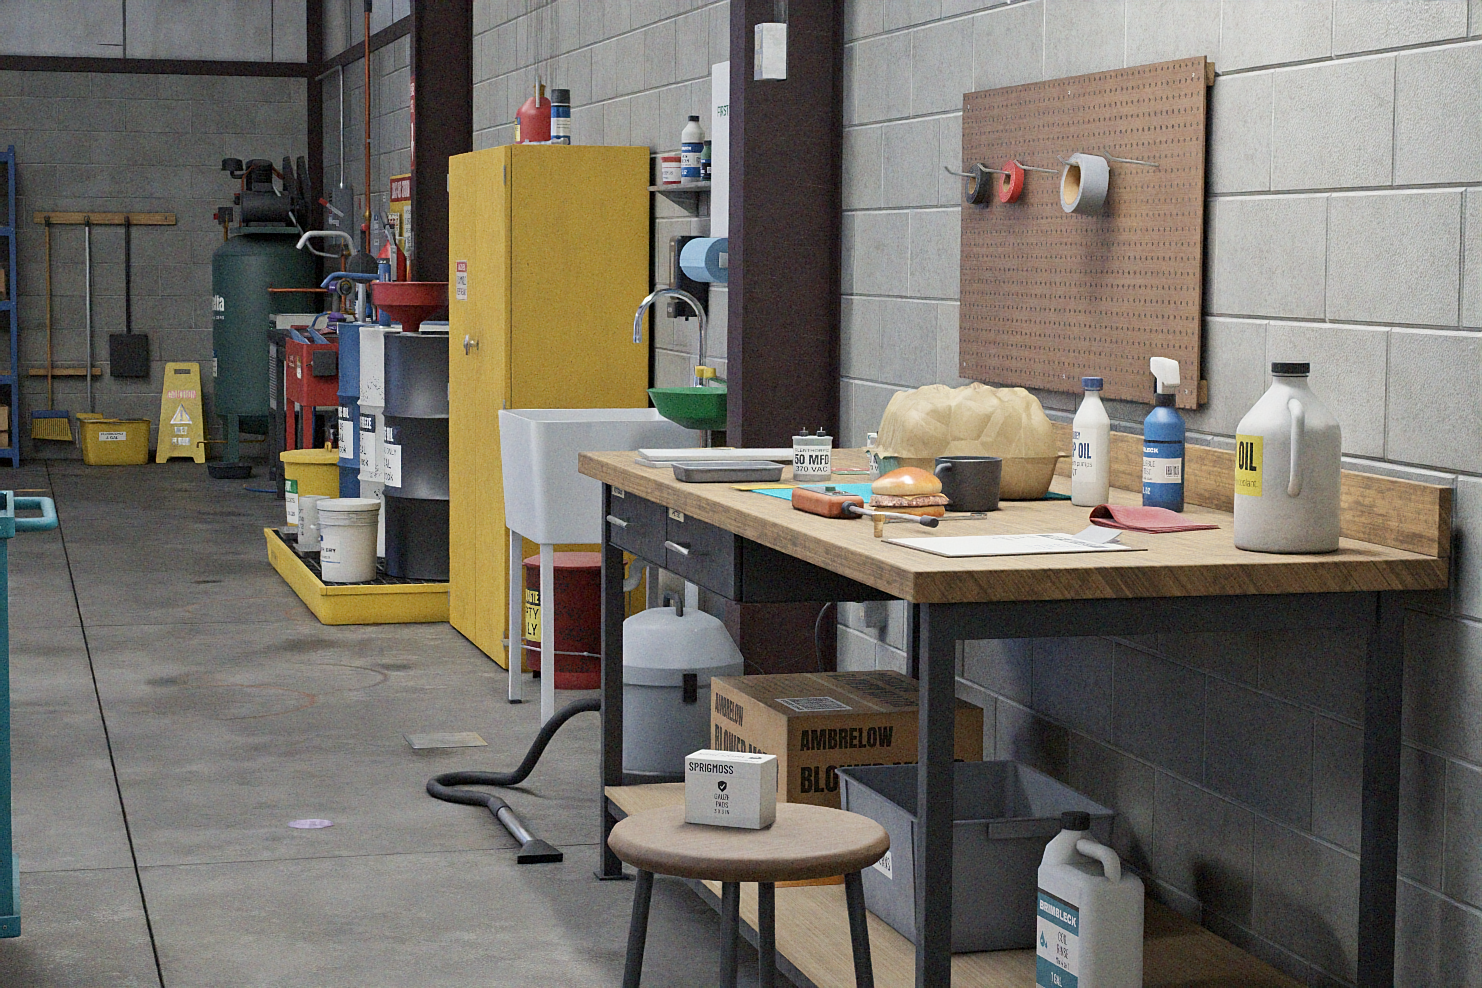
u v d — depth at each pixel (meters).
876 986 4.195
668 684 6.461
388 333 9.860
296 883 5.708
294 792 6.663
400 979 4.964
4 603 4.710
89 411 16.940
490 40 11.386
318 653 8.953
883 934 4.516
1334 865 4.257
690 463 5.106
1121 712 5.061
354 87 15.717
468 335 8.935
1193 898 4.776
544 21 10.259
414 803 6.542
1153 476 4.490
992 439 4.655
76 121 16.870
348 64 15.973
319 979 4.960
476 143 11.753
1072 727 5.305
